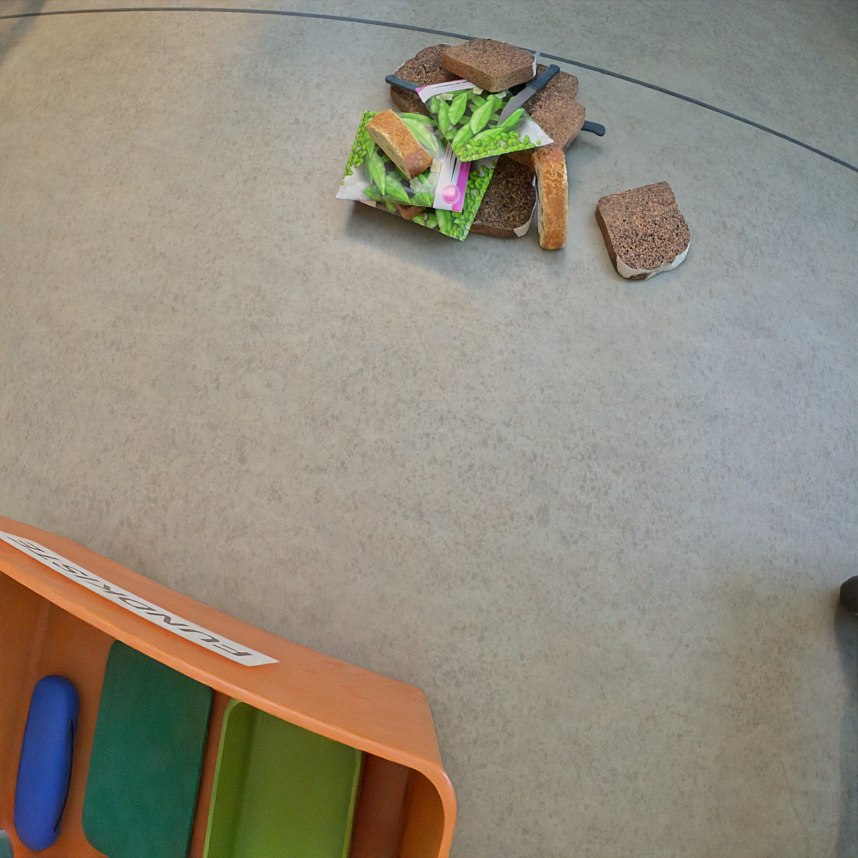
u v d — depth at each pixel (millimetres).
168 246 566
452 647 460
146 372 530
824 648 443
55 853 410
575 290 537
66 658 457
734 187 566
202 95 620
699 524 478
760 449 492
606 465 494
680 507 482
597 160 575
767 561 466
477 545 480
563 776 430
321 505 492
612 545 476
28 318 553
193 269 557
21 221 589
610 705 443
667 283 537
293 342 532
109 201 587
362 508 491
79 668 455
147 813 416
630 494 487
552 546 478
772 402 504
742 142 582
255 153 591
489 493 491
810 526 472
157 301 549
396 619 467
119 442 512
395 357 525
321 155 586
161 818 415
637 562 472
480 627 463
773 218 556
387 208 552
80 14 685
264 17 650
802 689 436
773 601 457
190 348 534
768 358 515
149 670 448
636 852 410
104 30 669
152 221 575
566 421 505
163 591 427
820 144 583
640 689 445
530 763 434
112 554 485
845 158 579
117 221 578
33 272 568
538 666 454
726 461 491
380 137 515
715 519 478
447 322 532
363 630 465
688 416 503
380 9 644
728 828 410
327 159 584
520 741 439
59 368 535
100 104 629
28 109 640
